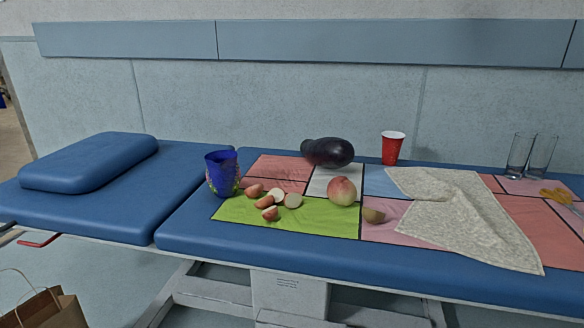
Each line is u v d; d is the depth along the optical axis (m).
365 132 1.305
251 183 1.019
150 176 1.071
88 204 0.911
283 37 1.207
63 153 1.080
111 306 1.328
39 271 1.513
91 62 1.468
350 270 0.695
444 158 1.273
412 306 1.318
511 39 1.042
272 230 0.795
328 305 1.119
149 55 1.363
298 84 1.288
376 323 1.131
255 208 0.885
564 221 0.816
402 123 1.256
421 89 1.187
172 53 1.335
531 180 1.022
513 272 0.657
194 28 1.271
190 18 1.280
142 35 1.333
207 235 0.779
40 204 0.913
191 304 1.275
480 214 0.842
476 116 1.183
